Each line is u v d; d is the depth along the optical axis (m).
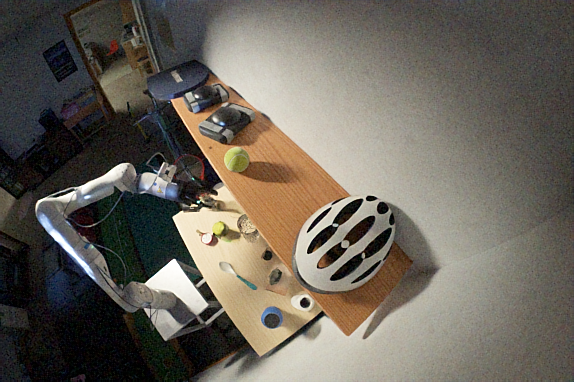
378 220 0.314
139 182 0.537
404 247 0.407
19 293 0.849
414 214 0.340
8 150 1.221
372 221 0.325
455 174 0.231
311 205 0.466
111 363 0.809
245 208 0.453
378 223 0.311
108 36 4.254
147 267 1.531
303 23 0.296
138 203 1.875
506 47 0.088
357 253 0.295
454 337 0.145
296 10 0.284
